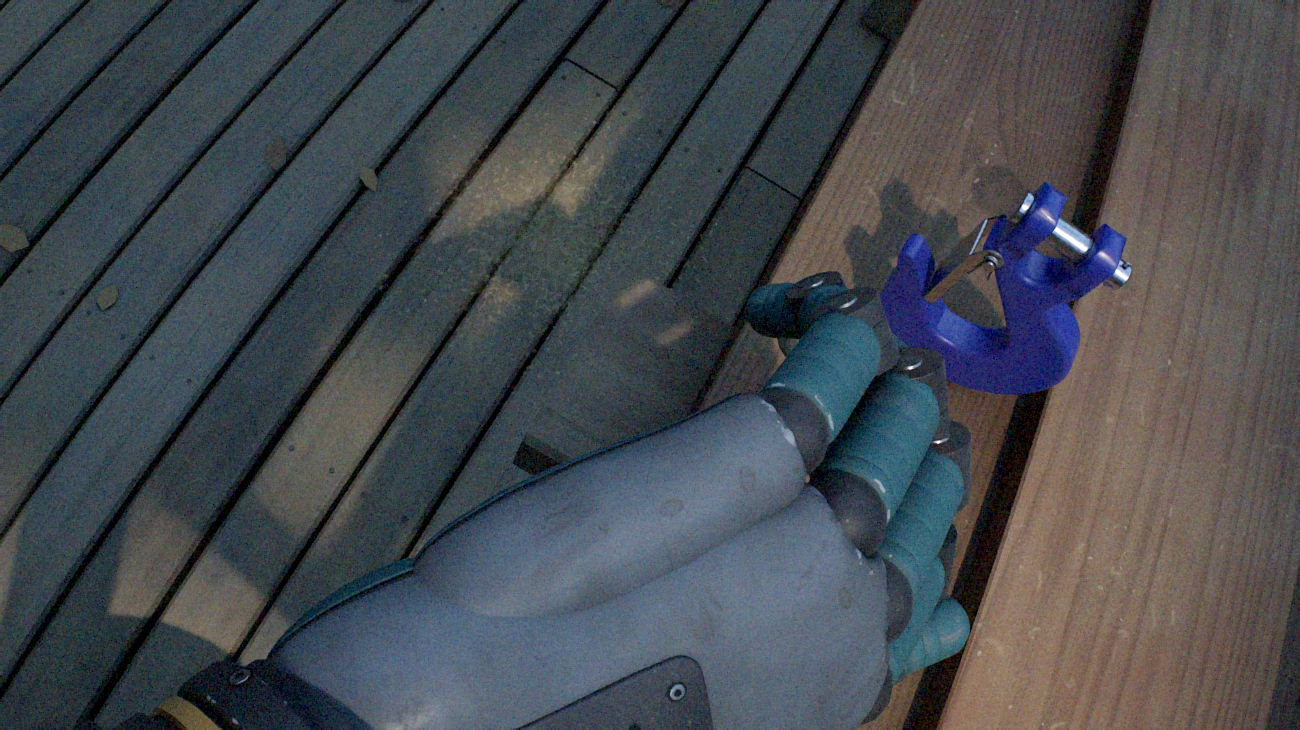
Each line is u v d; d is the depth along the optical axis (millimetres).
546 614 146
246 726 125
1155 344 412
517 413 1158
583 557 148
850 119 463
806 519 165
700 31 1425
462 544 148
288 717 127
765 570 159
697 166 1341
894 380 203
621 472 154
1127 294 417
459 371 1157
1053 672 346
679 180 1326
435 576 145
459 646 140
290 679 136
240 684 132
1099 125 476
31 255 1063
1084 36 497
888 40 1578
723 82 1403
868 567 170
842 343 182
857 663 172
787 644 160
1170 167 453
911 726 346
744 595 156
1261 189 468
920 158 436
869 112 438
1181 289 427
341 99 1246
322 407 1100
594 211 1277
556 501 151
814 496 169
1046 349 348
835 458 181
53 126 1121
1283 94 502
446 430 1129
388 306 1161
